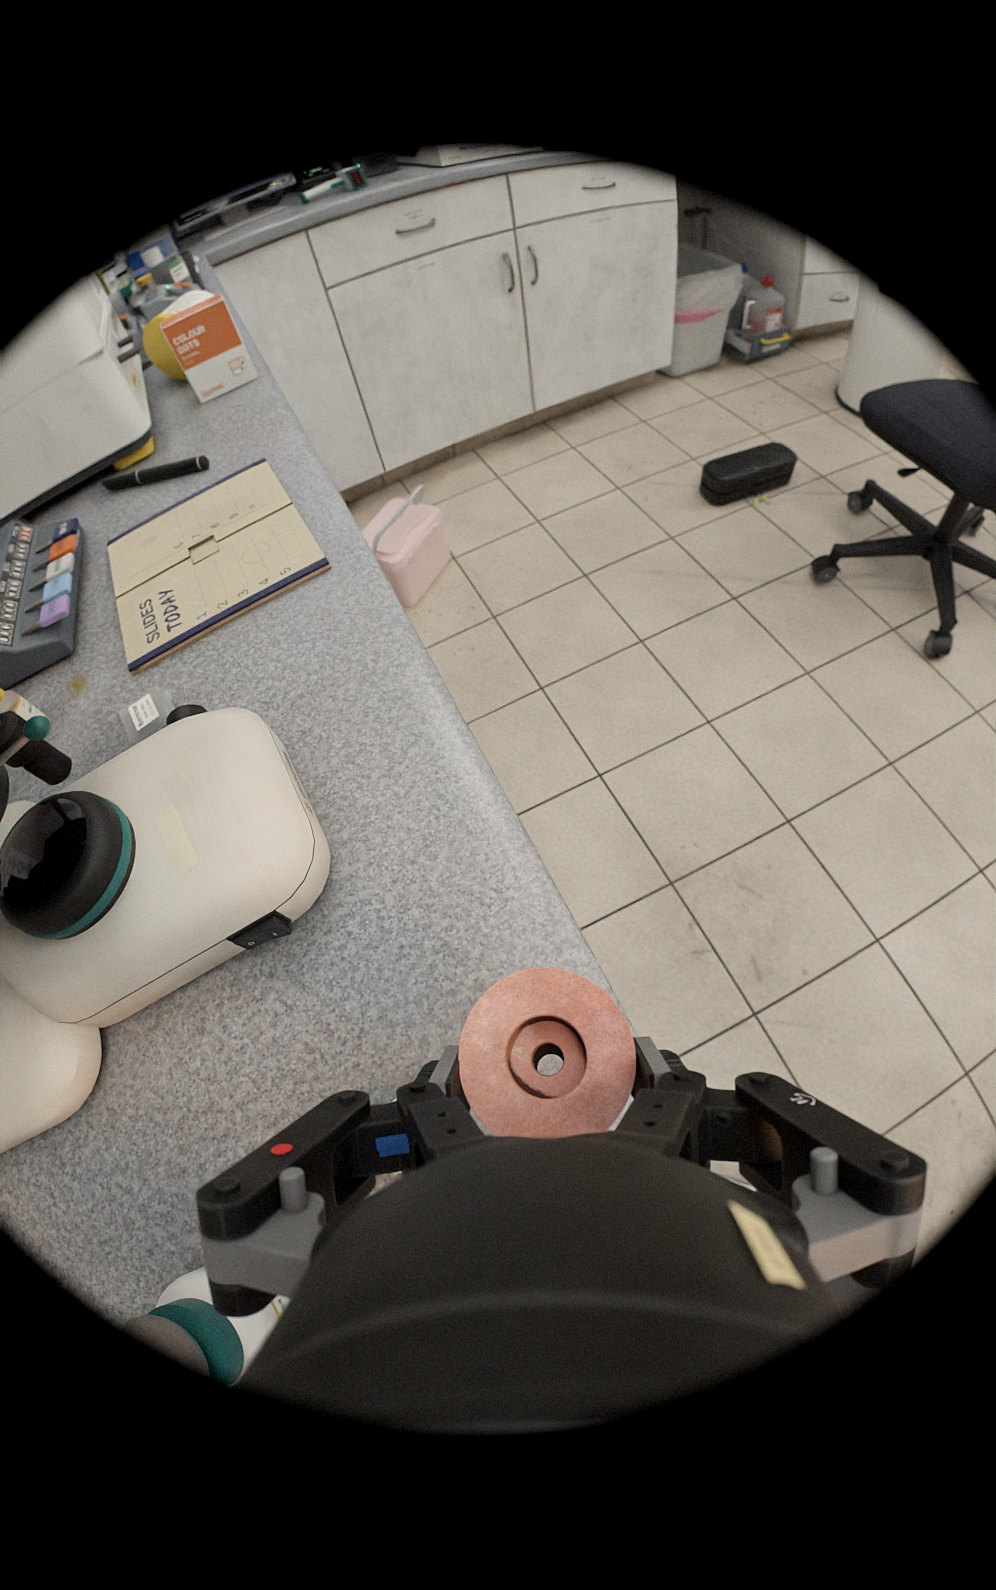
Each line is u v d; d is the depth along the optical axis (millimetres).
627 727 1368
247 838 270
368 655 382
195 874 263
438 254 1365
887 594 1423
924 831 1127
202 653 413
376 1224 58
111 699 409
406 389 1651
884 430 1117
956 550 1303
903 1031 967
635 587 1572
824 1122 107
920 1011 975
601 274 1559
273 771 300
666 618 1503
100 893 254
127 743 385
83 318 449
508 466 1933
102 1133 264
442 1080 157
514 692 1474
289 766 321
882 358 1576
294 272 1272
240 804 279
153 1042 283
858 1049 970
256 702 380
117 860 262
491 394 1769
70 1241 239
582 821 1275
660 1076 144
